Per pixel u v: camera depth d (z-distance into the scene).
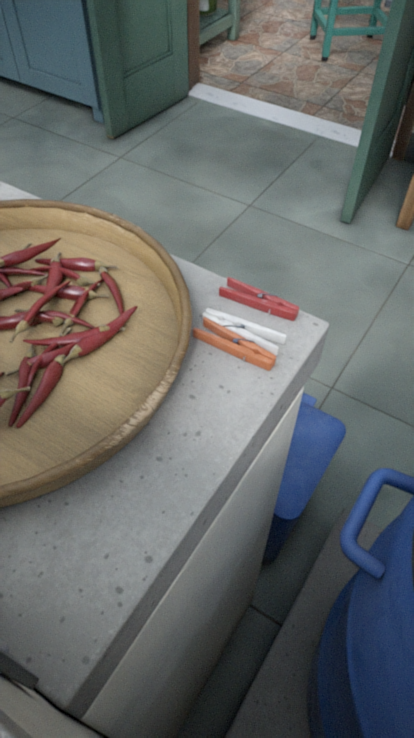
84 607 0.316
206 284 0.490
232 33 2.672
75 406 0.399
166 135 2.111
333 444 0.893
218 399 0.410
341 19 2.879
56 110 2.234
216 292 0.483
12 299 0.469
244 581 0.761
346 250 1.674
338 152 2.036
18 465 0.368
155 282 0.484
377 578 0.482
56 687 0.290
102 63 1.860
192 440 0.387
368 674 0.493
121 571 0.329
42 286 0.470
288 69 2.489
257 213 1.793
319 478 0.859
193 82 2.359
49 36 1.998
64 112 2.224
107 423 0.390
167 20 2.015
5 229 0.529
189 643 0.566
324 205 1.822
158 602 0.363
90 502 0.357
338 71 2.477
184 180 1.914
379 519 1.126
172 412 0.402
